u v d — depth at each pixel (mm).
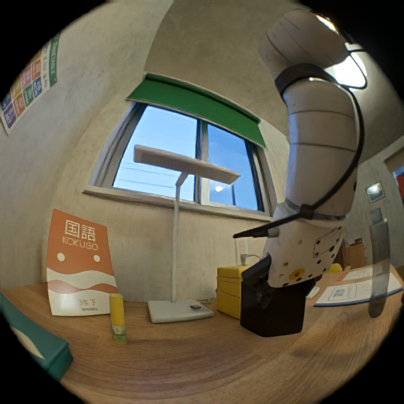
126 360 81
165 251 434
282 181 933
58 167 299
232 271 299
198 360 109
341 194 69
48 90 93
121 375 50
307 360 58
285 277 123
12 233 93
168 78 738
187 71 822
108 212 389
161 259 419
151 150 306
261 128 1138
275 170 938
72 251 217
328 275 434
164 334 176
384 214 958
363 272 236
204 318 262
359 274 244
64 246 203
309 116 66
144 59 613
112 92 492
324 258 110
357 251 940
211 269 480
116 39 182
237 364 94
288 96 78
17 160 92
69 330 83
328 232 94
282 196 859
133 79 661
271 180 860
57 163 287
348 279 262
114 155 547
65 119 243
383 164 917
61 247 193
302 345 93
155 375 68
